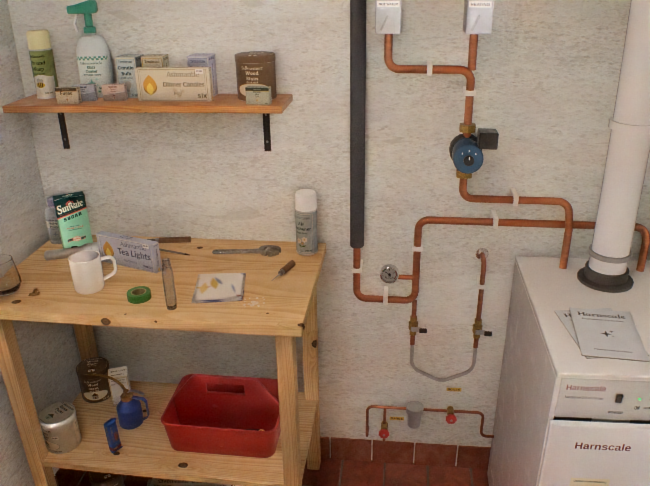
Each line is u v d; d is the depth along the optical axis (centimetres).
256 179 190.1
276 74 176.3
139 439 196.0
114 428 188.0
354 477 223.3
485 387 211.6
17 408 177.5
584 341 143.3
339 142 182.4
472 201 177.8
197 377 191.8
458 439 222.1
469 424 218.8
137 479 223.1
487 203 184.7
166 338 218.6
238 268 180.2
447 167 181.7
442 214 187.8
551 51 165.1
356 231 184.5
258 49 174.0
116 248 180.5
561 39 163.5
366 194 188.0
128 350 222.8
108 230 203.4
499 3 161.8
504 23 163.6
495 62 168.0
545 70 167.3
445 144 179.0
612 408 136.2
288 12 168.9
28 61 182.9
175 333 217.2
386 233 192.5
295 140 183.6
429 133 178.2
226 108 164.6
